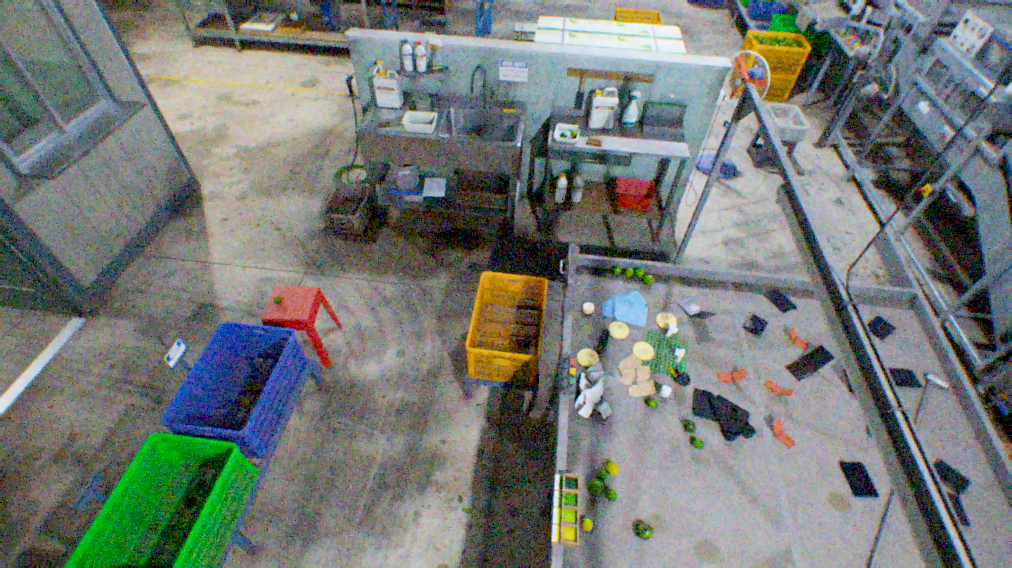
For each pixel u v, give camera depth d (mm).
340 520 2573
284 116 5239
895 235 4003
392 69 3689
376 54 3618
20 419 2889
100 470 2707
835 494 2034
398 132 3504
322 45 6060
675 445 2156
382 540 2515
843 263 3990
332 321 3439
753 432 2195
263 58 6143
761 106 1909
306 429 2902
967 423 2271
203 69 5898
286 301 2966
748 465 2106
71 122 3173
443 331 3411
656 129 3611
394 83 3574
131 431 2861
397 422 2949
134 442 2818
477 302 2943
